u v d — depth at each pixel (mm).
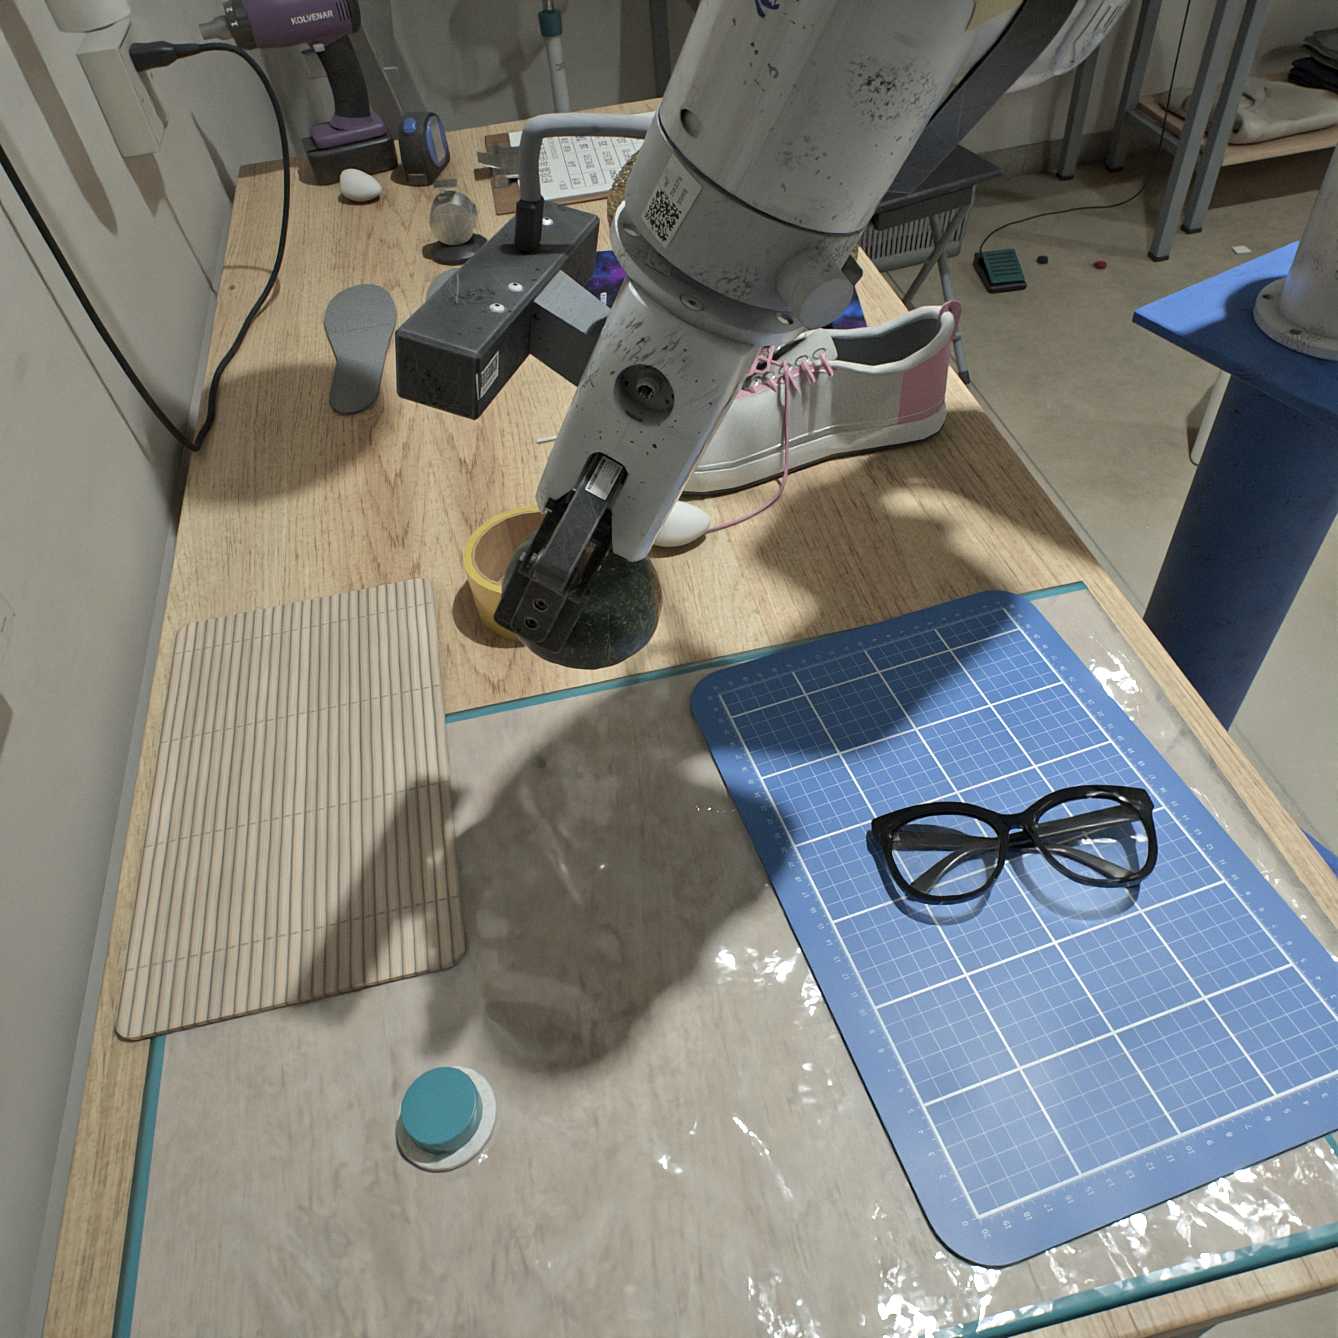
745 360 342
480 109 2532
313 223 1189
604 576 455
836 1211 458
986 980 521
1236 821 575
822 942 542
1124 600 695
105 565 727
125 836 672
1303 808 1495
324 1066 520
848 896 559
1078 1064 490
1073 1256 440
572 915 567
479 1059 517
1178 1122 470
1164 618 1068
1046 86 2781
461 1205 472
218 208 1254
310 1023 536
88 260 813
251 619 741
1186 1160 459
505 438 875
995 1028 505
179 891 592
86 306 740
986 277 2536
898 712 641
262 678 700
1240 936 527
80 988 580
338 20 1152
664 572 748
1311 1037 491
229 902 584
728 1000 527
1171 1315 424
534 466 845
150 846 614
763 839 587
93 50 881
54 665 627
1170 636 1069
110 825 655
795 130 289
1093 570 716
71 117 840
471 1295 447
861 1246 448
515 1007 534
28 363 675
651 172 320
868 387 778
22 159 731
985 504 771
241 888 590
